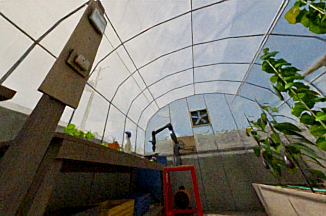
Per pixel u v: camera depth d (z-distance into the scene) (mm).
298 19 1092
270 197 1505
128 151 1064
